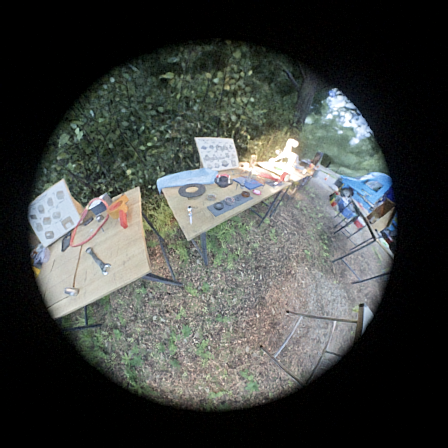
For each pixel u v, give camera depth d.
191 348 0.458
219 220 0.383
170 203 0.451
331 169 13.085
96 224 0.341
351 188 2.547
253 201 0.486
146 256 0.269
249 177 0.602
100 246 0.266
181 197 0.486
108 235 0.305
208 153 0.663
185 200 0.468
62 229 0.245
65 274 0.148
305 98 1.080
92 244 0.265
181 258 0.973
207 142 0.631
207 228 0.359
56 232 0.219
